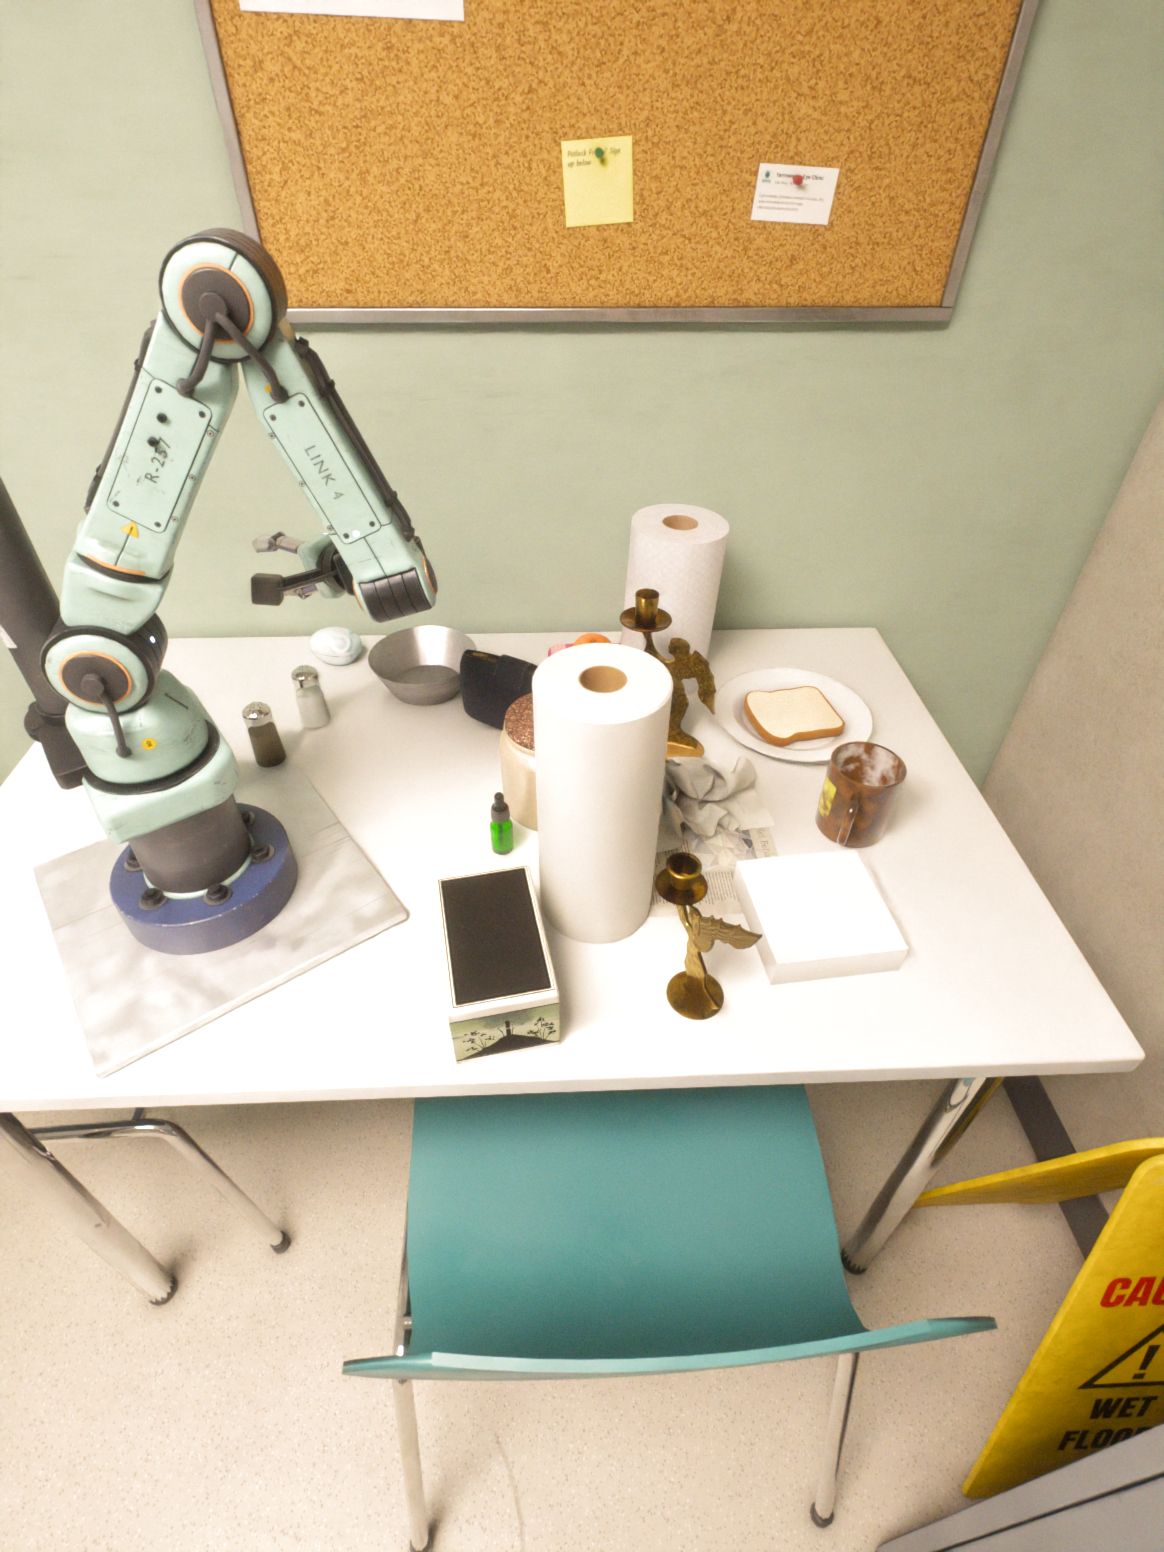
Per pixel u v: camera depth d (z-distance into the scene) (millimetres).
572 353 987
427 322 944
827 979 759
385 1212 1276
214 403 516
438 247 899
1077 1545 575
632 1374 543
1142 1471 508
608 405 1029
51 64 795
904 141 853
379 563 603
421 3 767
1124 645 1127
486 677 990
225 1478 1031
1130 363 1021
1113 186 896
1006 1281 1207
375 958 774
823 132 845
